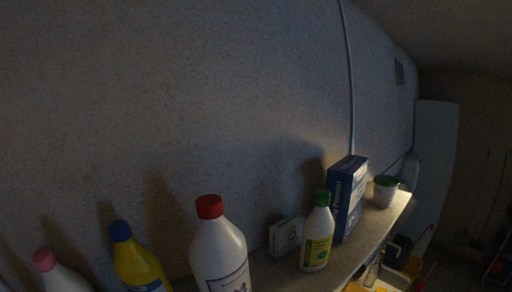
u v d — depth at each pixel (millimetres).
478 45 401
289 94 441
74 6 166
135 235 306
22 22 103
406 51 1035
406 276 1079
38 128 182
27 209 174
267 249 465
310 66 465
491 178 829
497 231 615
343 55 541
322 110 515
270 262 416
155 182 316
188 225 363
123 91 261
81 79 216
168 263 349
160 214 329
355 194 425
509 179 564
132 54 255
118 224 208
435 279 1056
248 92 383
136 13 237
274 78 411
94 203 258
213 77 339
